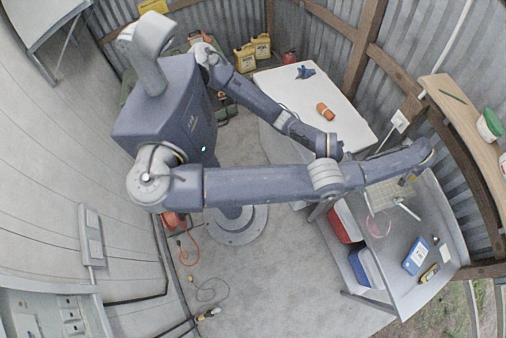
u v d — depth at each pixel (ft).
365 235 2.445
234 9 5.047
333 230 4.503
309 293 4.691
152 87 1.389
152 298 3.298
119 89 5.191
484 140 1.222
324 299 4.593
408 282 2.107
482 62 1.097
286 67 4.008
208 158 2.215
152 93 1.447
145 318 2.800
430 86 1.488
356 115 3.422
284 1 4.441
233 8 5.012
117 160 4.212
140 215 4.500
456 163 2.100
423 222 2.415
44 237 1.485
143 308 2.921
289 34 5.289
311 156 3.128
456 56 1.427
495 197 1.028
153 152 1.391
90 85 3.465
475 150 1.189
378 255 2.312
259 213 5.461
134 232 3.918
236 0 4.765
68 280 1.610
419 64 2.104
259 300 4.691
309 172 1.756
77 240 2.122
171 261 5.090
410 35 1.946
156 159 1.384
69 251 1.866
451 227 2.244
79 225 2.243
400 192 2.617
